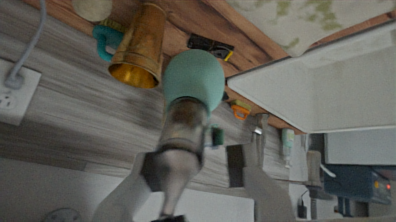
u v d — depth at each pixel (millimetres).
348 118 914
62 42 499
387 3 319
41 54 468
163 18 413
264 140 850
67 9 457
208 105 141
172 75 158
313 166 672
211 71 159
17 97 426
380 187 1044
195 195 689
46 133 453
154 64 365
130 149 565
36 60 461
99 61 547
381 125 822
